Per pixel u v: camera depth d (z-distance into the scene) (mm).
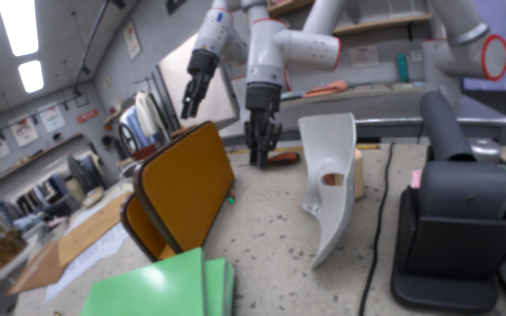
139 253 275
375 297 140
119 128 1538
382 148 373
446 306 97
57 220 1772
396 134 469
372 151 373
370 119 494
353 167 139
